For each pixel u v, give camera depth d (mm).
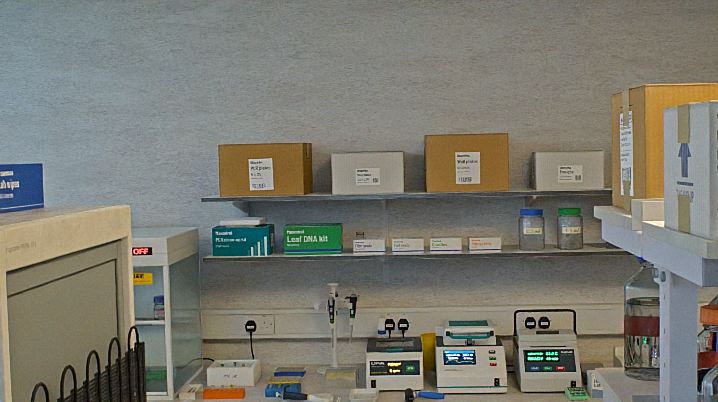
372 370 4001
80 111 4567
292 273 4550
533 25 4426
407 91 4475
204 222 4561
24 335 1408
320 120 4504
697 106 1141
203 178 4550
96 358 1611
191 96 4533
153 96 4543
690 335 1427
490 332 4033
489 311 4448
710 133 1097
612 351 4484
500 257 4490
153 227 4576
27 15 4557
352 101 4491
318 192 4466
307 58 4493
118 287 1836
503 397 3861
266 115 4518
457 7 4442
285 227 4208
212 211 4556
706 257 1095
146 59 4536
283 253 4296
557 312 4430
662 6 4389
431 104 4472
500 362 3949
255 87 4514
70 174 4585
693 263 1169
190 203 4560
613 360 4149
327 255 4170
